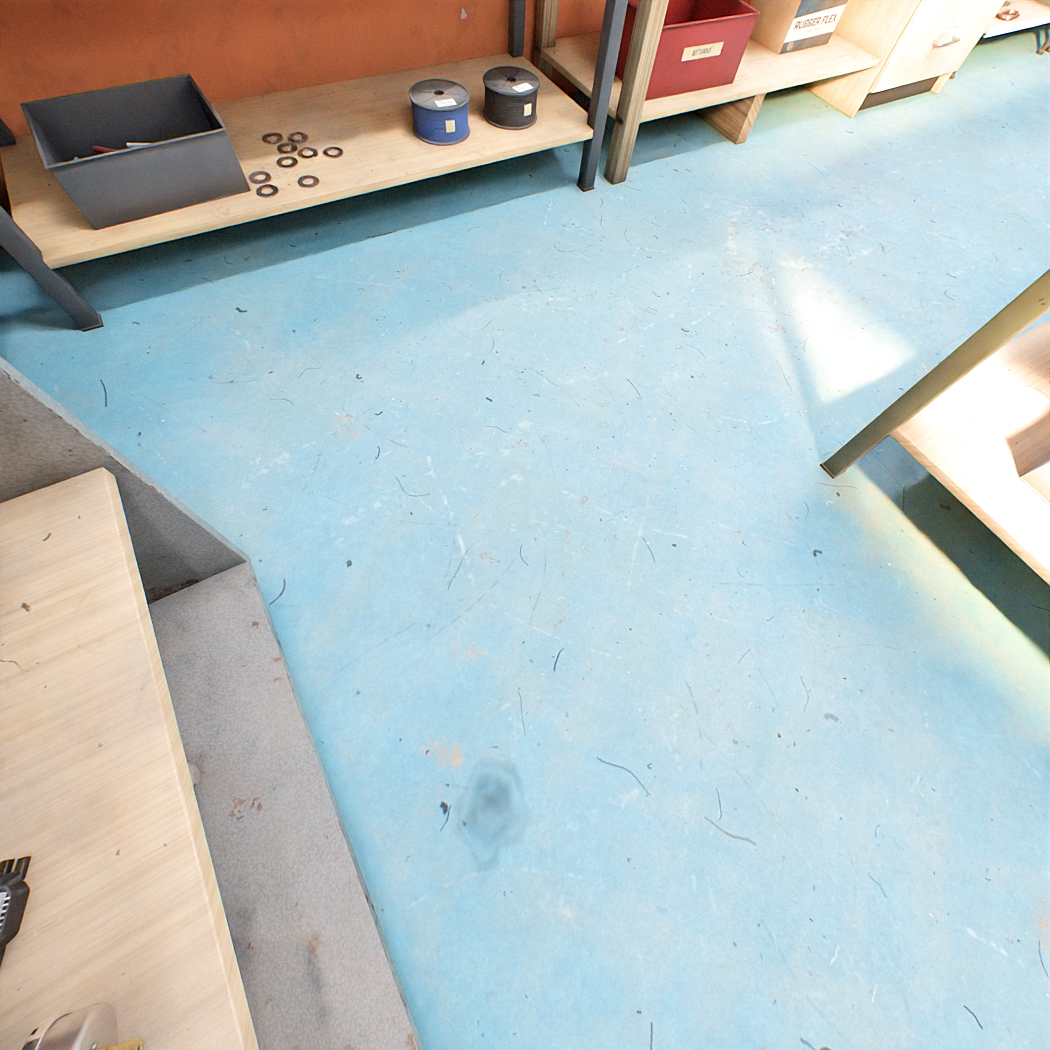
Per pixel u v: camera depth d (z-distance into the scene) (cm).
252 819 63.6
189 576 74.9
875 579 98.5
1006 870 76.7
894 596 97.1
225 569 78.3
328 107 134.1
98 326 113.5
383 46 143.2
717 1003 66.9
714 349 125.6
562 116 141.2
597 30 169.8
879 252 150.5
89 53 115.9
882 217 159.6
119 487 54.8
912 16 164.0
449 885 70.7
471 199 147.6
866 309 137.4
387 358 116.0
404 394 111.4
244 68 131.7
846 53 174.4
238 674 71.5
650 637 89.7
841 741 83.8
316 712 79.9
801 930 71.3
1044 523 84.9
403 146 127.9
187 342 113.8
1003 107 204.8
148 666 42.9
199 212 109.7
